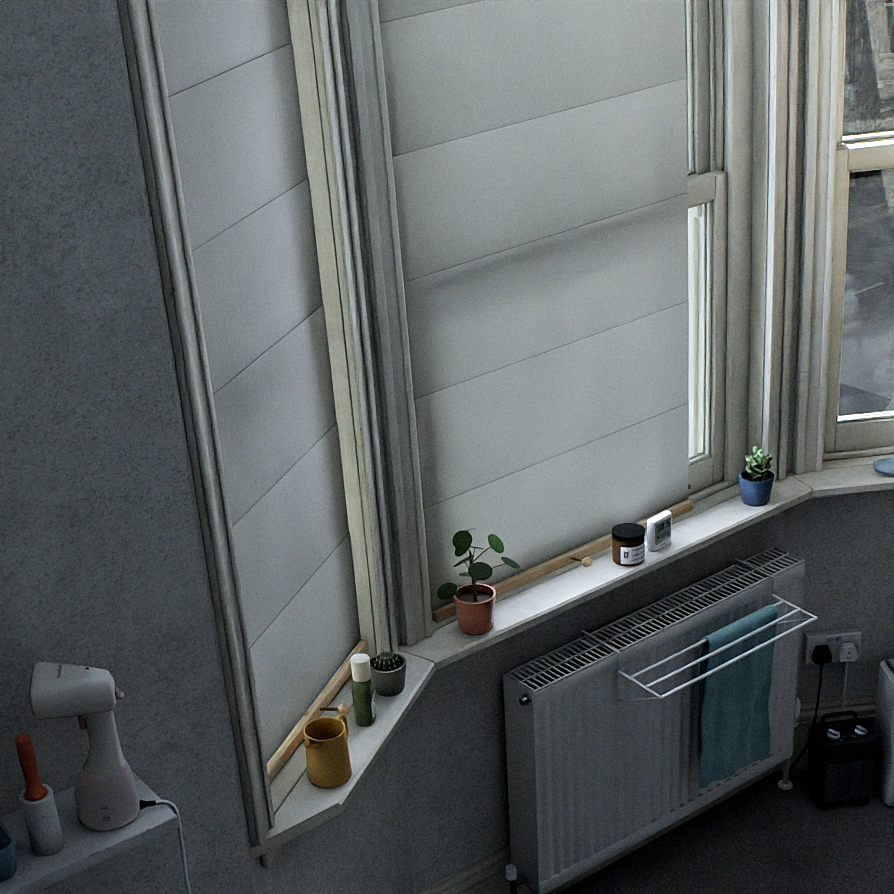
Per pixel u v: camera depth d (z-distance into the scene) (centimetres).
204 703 244.6
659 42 295.5
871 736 369.5
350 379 278.8
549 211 297.2
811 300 335.2
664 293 320.5
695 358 352.2
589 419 322.8
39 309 205.6
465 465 310.1
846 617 375.9
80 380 212.6
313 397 271.7
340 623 294.1
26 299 204.1
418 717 326.6
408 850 340.1
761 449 343.1
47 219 201.4
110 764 221.4
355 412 281.8
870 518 362.0
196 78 222.6
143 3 198.9
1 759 229.4
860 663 382.0
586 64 288.7
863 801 378.0
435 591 318.7
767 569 352.1
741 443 353.2
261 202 245.7
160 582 231.8
